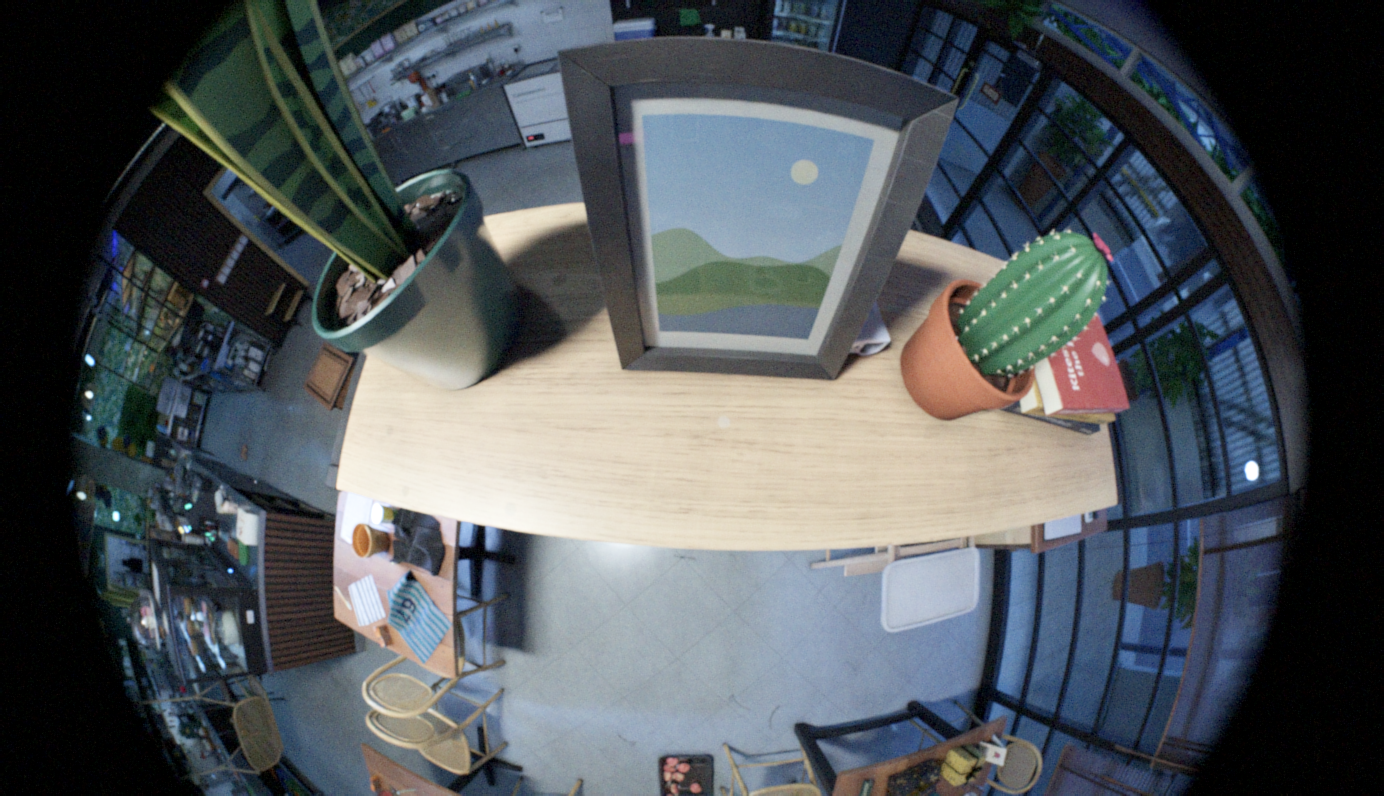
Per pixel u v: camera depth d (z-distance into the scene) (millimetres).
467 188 158
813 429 247
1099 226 1701
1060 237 96
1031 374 173
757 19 1774
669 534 227
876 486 233
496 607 1616
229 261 1165
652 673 1525
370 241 134
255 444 1902
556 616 1613
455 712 1381
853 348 250
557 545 1727
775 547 223
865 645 1531
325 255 2658
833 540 223
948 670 1426
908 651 1497
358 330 134
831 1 1284
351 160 93
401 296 139
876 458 239
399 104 1898
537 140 2683
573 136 110
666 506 233
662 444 245
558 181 2594
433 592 960
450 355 209
